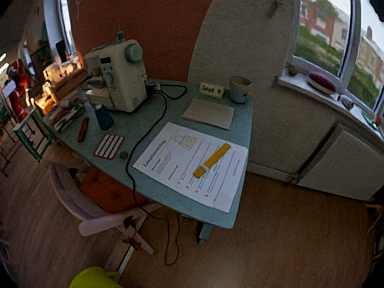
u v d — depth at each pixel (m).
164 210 0.989
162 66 0.818
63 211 0.886
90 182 0.545
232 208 0.304
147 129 0.496
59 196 0.313
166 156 0.413
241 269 0.653
